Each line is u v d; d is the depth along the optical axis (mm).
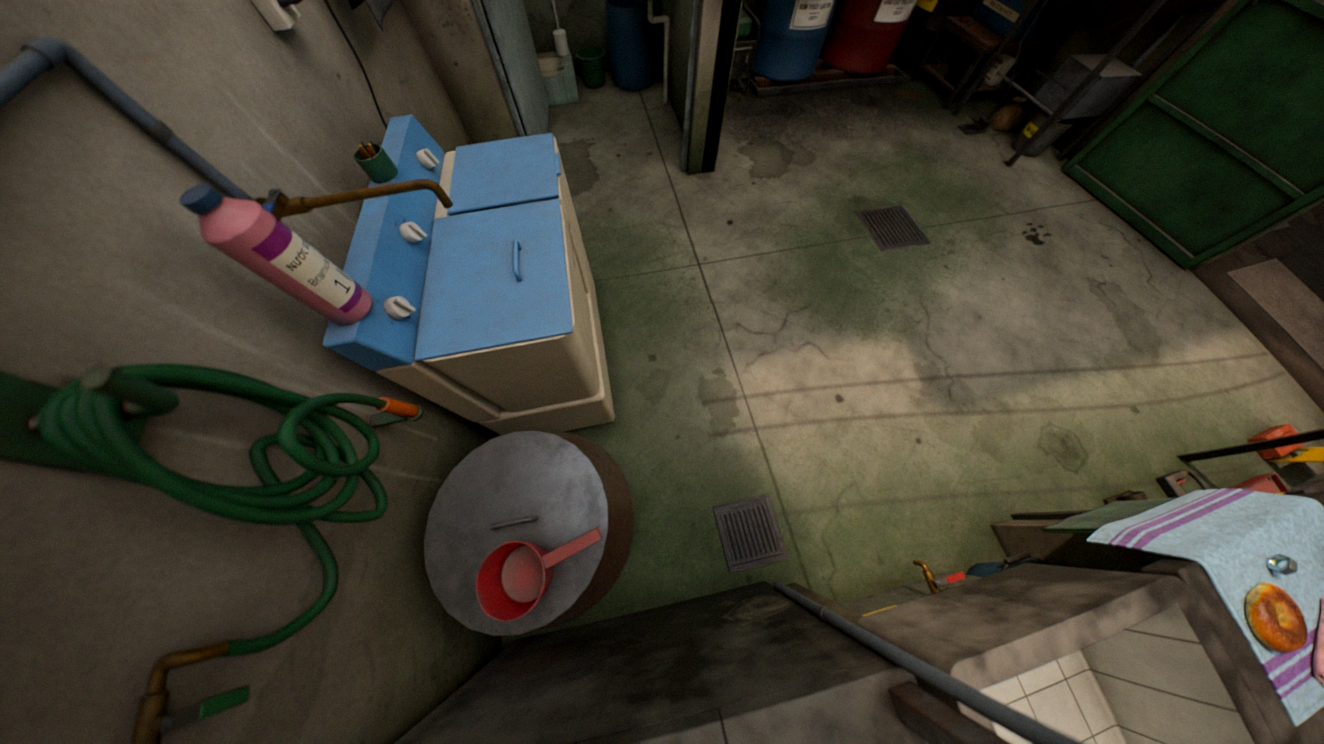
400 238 750
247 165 552
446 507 730
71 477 299
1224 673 424
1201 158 1608
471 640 929
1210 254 1659
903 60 2753
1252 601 449
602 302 1716
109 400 273
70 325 319
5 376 264
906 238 1891
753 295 1725
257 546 465
